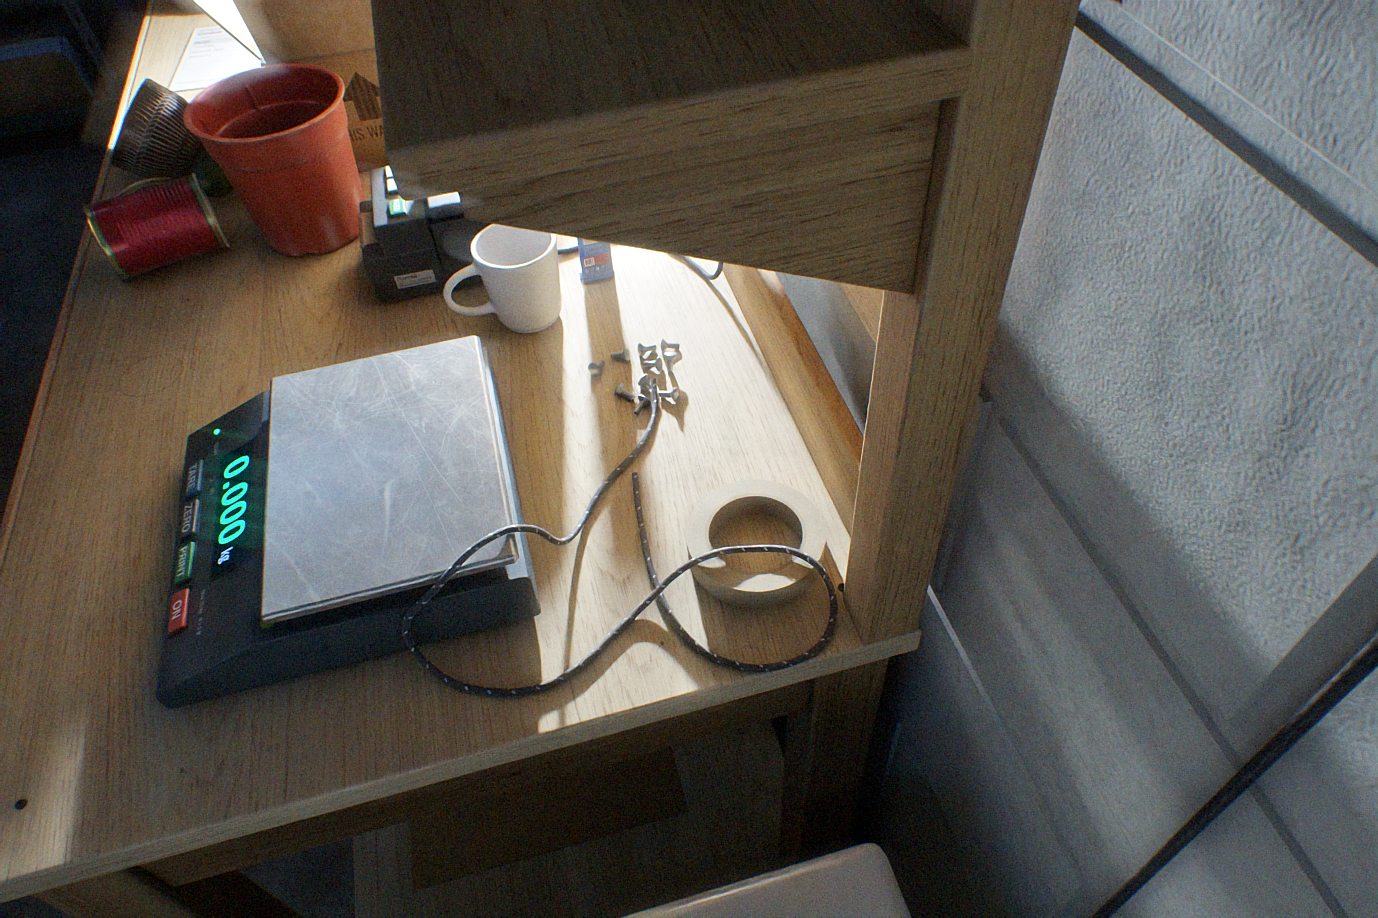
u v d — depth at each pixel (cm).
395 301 99.9
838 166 38.8
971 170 39.3
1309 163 30.3
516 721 67.4
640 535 77.3
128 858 63.7
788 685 78.2
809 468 81.7
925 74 35.4
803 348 78.7
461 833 133.9
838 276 43.4
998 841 71.5
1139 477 42.8
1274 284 32.4
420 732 67.2
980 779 72.1
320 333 97.0
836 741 87.5
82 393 92.7
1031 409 51.0
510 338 95.0
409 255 95.5
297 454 74.5
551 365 92.1
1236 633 38.7
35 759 67.3
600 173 36.1
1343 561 32.3
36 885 63.0
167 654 68.7
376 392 78.8
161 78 136.8
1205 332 36.3
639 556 76.4
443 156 32.6
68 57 285.3
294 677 69.5
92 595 76.6
